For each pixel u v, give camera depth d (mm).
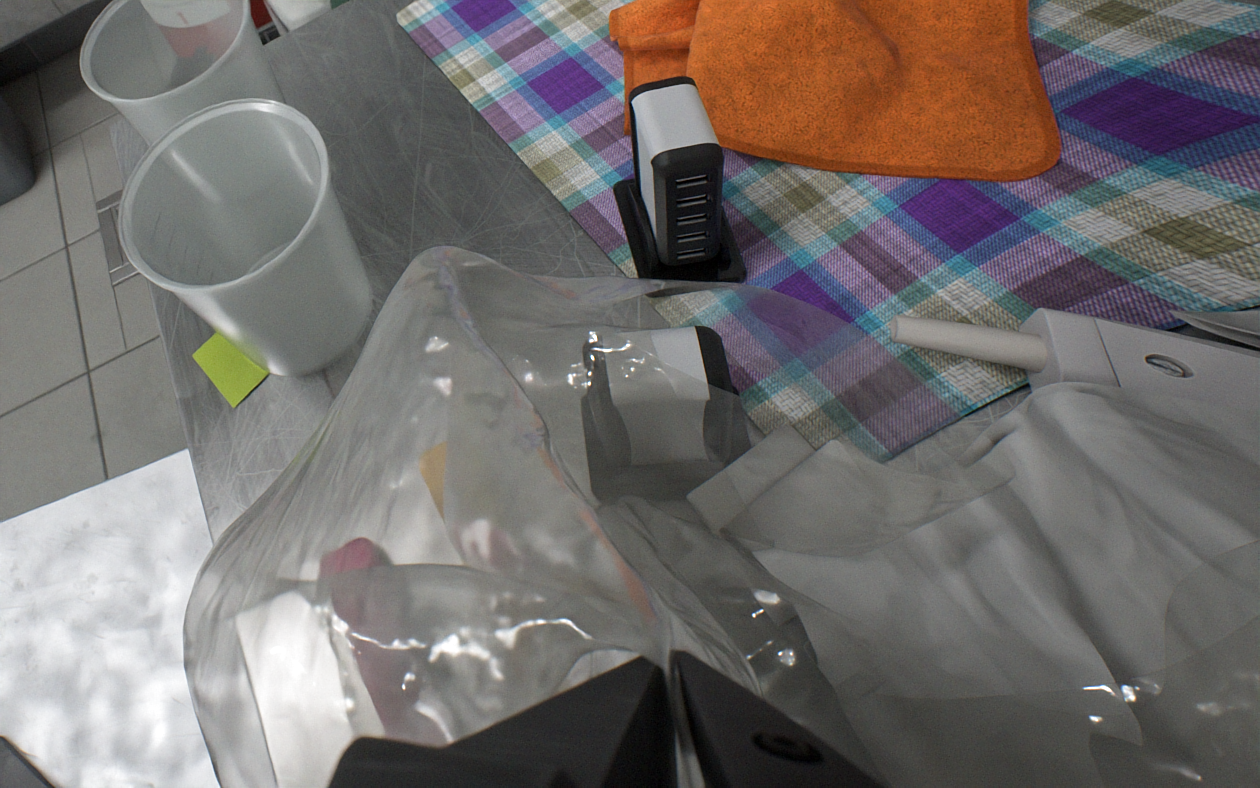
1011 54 398
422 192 473
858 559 288
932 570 292
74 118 2031
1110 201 351
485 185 462
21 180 1898
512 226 441
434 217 461
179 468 590
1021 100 383
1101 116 372
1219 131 358
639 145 374
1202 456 273
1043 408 286
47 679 531
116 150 581
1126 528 273
